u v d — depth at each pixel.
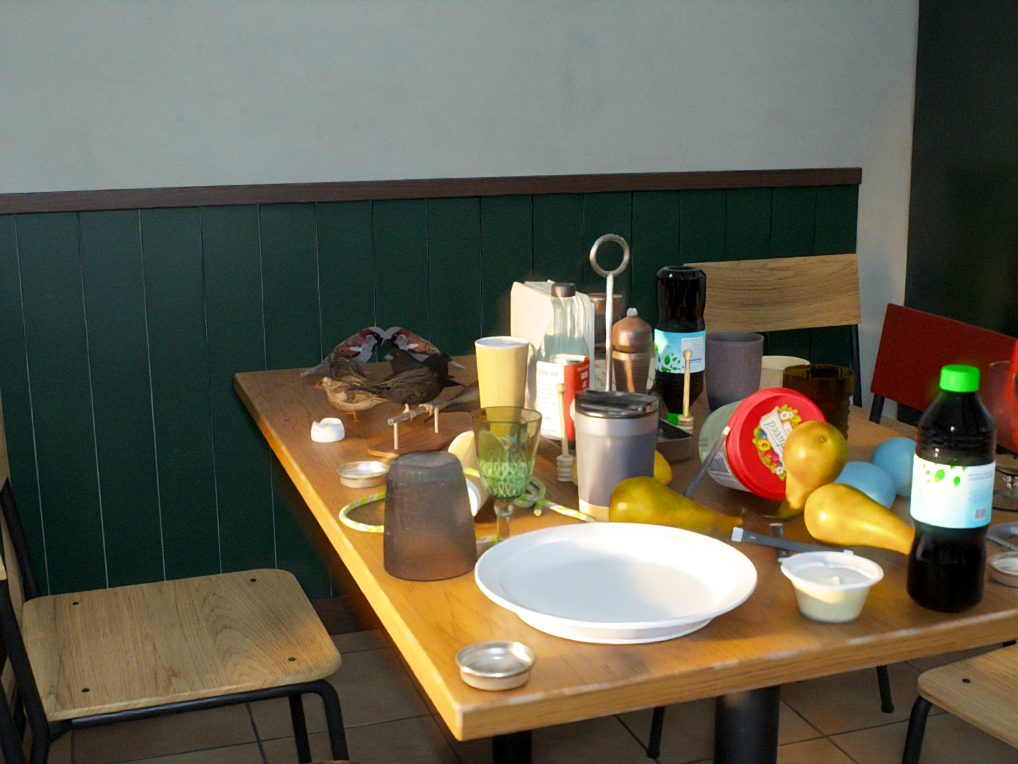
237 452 2.695
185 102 2.528
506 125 2.746
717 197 2.928
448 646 1.000
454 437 1.583
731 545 1.218
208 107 2.544
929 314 2.178
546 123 2.774
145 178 2.534
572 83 2.774
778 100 2.938
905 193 3.097
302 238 2.647
